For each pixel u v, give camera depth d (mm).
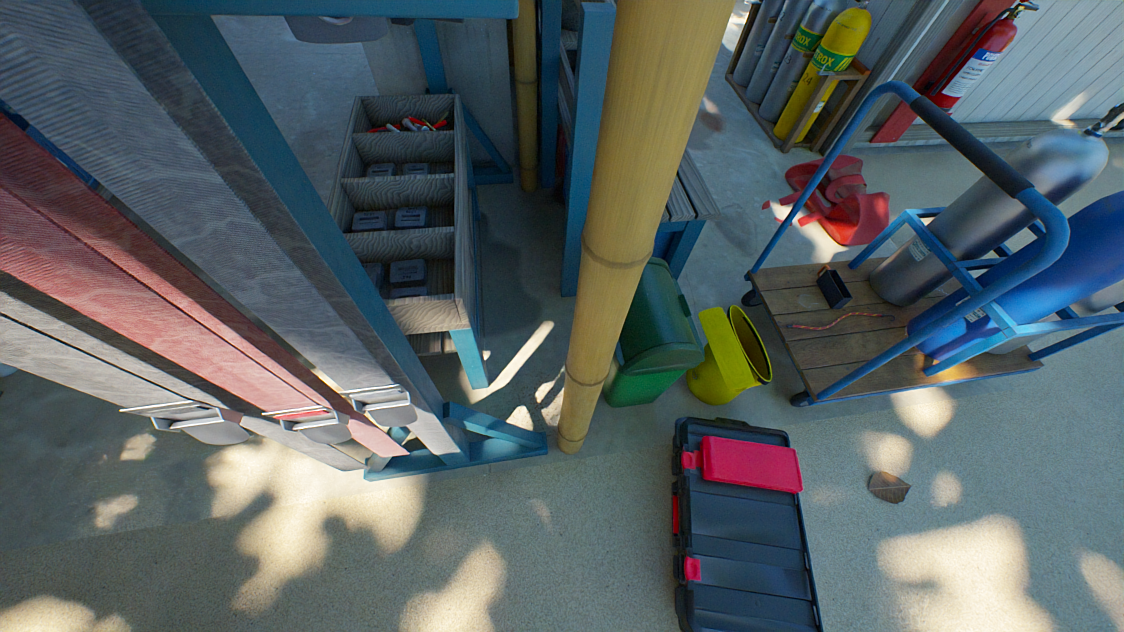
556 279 1682
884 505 1265
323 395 471
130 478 1155
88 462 1171
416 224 1107
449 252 1094
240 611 1008
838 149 1053
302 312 282
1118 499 1330
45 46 136
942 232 1249
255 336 349
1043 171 1010
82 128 159
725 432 1215
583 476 1249
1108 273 940
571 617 1049
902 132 2265
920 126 2320
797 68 2195
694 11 248
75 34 134
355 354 343
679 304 1088
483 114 1811
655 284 1082
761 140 2393
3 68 139
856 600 1116
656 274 1105
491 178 1961
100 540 1069
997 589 1156
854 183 2092
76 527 1081
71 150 165
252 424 502
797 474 1116
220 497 1145
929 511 1265
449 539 1128
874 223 1933
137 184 182
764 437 1214
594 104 945
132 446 1203
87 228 232
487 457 1203
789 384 1482
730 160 2255
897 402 1472
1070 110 2448
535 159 1836
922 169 2345
